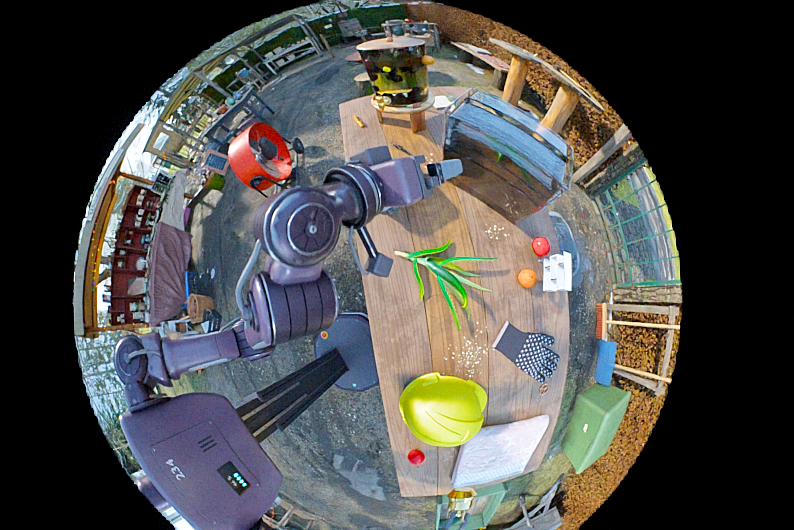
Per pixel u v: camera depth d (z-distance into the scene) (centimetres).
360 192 15.2
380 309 55.5
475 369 49.5
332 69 146.8
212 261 180.2
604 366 71.9
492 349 48.3
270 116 168.5
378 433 134.6
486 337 48.8
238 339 31.6
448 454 50.6
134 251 96.9
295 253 12.6
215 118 97.9
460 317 50.6
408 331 53.8
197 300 153.3
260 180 108.2
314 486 154.7
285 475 165.2
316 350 115.9
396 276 54.4
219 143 147.6
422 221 52.4
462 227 49.9
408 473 53.7
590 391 80.4
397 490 131.1
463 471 44.5
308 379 76.3
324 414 144.5
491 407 47.9
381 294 55.4
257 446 24.0
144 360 12.2
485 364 48.8
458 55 82.9
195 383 207.3
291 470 161.1
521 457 39.6
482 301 49.1
